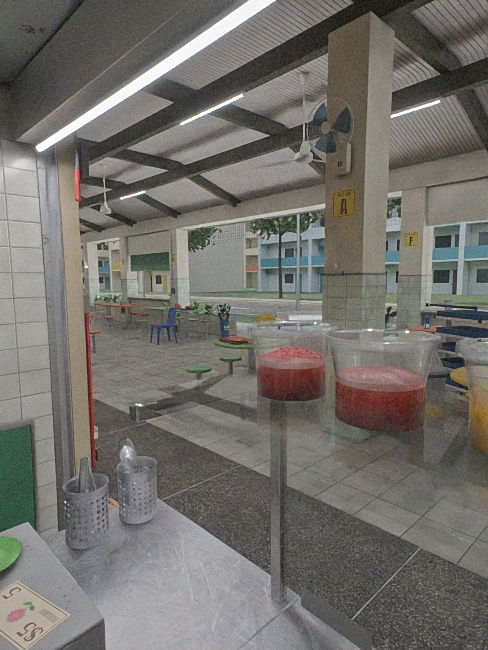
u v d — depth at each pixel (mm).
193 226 11603
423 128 6245
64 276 1795
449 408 4737
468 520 2573
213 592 772
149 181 9436
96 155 7206
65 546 910
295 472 3192
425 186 6913
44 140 1550
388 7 3409
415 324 7201
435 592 1996
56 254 1805
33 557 724
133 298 14113
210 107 5073
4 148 1609
